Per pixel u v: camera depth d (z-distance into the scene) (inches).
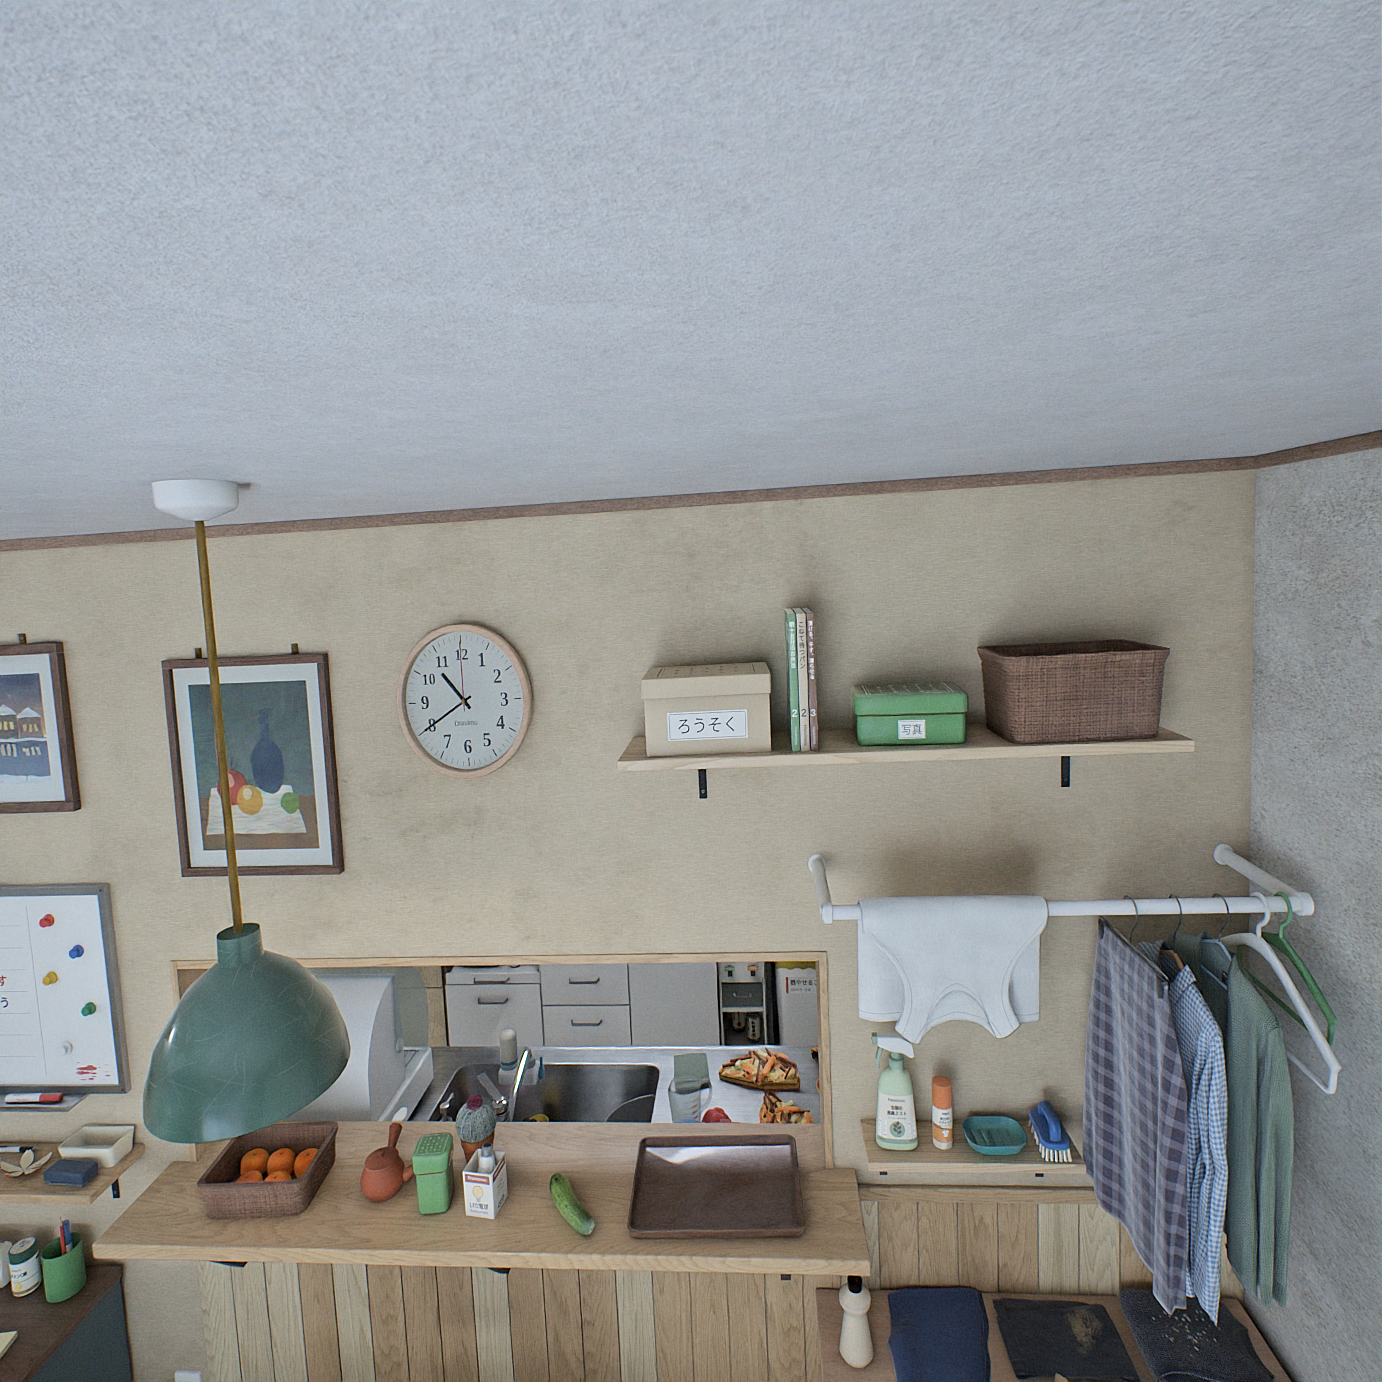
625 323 19.31
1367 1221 55.55
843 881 70.64
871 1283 73.50
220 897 76.04
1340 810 56.66
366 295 16.38
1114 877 68.55
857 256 15.83
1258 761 65.78
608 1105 102.73
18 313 16.23
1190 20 9.14
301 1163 74.74
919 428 39.00
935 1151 67.96
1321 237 16.29
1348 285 19.70
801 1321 74.44
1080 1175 71.12
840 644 68.83
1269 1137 52.82
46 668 75.05
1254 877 62.51
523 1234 67.63
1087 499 66.02
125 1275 80.64
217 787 74.58
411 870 74.10
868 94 10.24
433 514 70.58
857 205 13.50
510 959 73.82
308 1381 79.71
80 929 77.10
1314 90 10.77
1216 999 60.33
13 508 49.98
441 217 13.02
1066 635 67.13
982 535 67.01
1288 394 35.41
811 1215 67.83
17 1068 79.06
